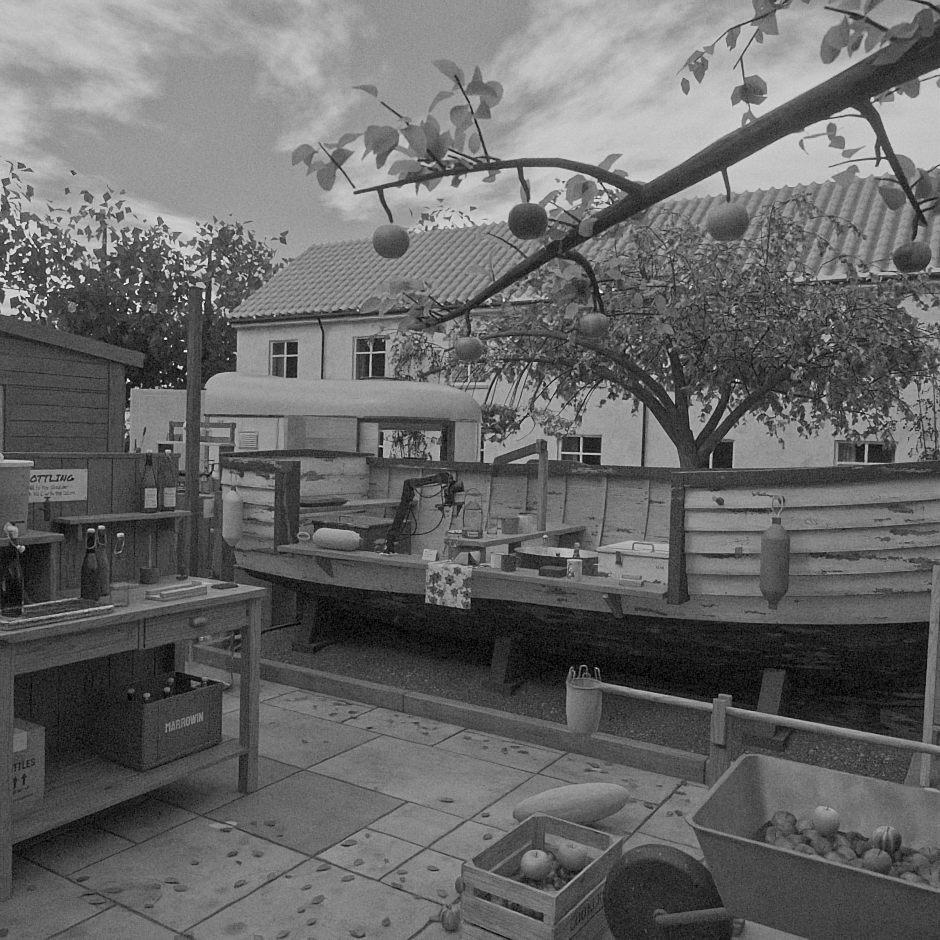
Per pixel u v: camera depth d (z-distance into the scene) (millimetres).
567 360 12667
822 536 3936
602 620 4530
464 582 4656
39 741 3057
